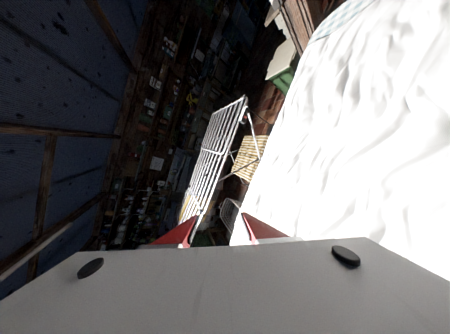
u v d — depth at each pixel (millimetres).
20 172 857
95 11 969
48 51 802
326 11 1153
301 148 278
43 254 1277
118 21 1322
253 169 1021
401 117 163
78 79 1081
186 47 2186
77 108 1166
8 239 904
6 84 662
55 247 1426
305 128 282
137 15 1613
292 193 270
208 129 1122
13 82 687
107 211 2206
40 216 1072
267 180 340
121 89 1813
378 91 189
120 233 2406
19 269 1058
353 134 203
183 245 62
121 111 1958
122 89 1839
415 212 136
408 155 150
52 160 1030
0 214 811
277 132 348
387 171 162
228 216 1568
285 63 873
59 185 1229
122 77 1739
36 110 840
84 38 1014
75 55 986
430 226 126
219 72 2653
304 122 287
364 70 211
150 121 2110
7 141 739
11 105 708
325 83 267
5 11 582
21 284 1118
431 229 126
